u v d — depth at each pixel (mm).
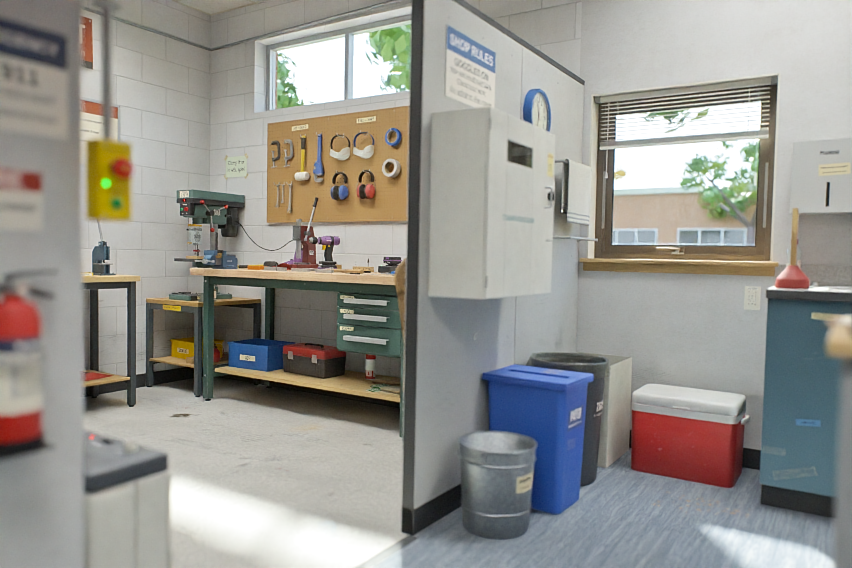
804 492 2734
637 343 3594
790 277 2726
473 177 2327
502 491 2395
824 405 2636
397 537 2420
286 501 2748
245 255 5225
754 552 2353
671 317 3495
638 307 3586
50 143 1287
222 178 5346
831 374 2620
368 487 2932
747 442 3313
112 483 1502
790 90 3172
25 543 1279
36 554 1297
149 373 4964
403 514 2454
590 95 3698
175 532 2425
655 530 2528
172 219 5143
